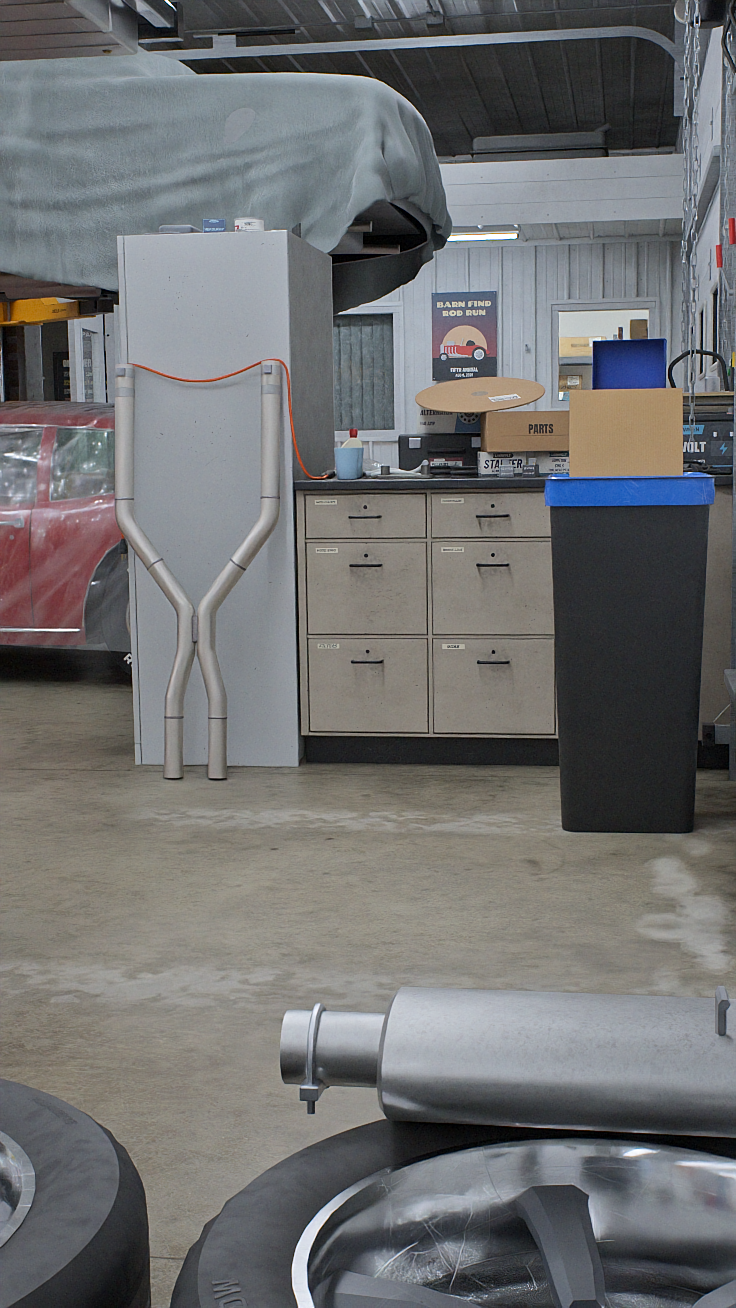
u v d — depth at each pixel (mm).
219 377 5597
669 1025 1488
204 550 5703
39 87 7218
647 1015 1506
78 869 4429
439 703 5650
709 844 4591
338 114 7054
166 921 3938
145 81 7151
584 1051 1465
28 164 7202
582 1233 1452
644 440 4932
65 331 13342
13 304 9785
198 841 4715
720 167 6174
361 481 5569
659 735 4675
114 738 6367
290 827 4866
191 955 3676
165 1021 3263
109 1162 1485
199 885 4250
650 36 9671
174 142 7146
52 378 13409
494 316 11538
